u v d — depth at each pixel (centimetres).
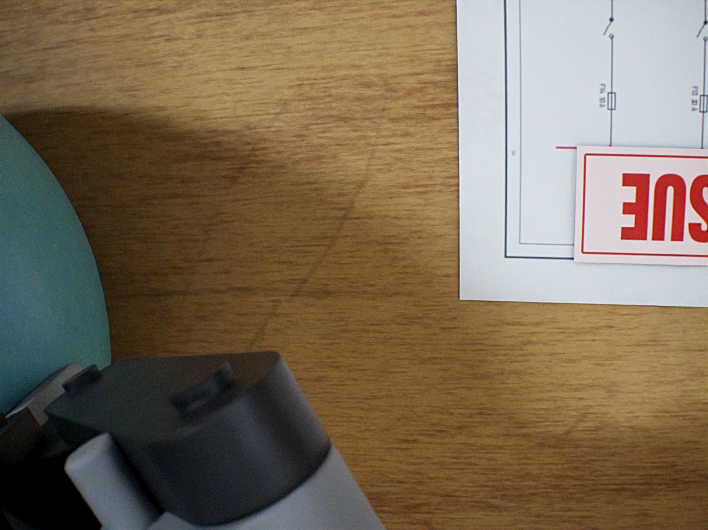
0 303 13.4
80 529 10.0
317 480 5.6
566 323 22.0
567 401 22.5
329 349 23.6
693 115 19.7
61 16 22.6
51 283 15.6
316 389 24.1
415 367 23.2
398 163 21.8
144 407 6.7
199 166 23.0
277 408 5.5
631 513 23.1
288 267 23.2
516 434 23.1
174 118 22.8
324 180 22.3
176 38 22.1
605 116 20.2
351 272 22.9
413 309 22.8
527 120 20.7
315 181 22.4
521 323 22.2
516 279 21.9
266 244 23.2
